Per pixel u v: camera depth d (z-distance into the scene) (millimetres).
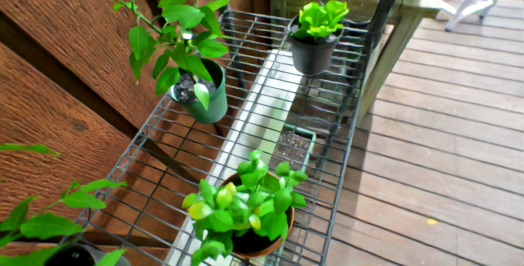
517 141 1346
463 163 1316
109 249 519
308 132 829
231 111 973
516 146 1332
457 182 1269
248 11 855
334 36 409
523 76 1562
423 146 1404
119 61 409
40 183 342
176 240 410
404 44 910
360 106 1321
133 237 605
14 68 278
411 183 1292
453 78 1615
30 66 292
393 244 1155
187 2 531
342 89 1378
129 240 593
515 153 1313
